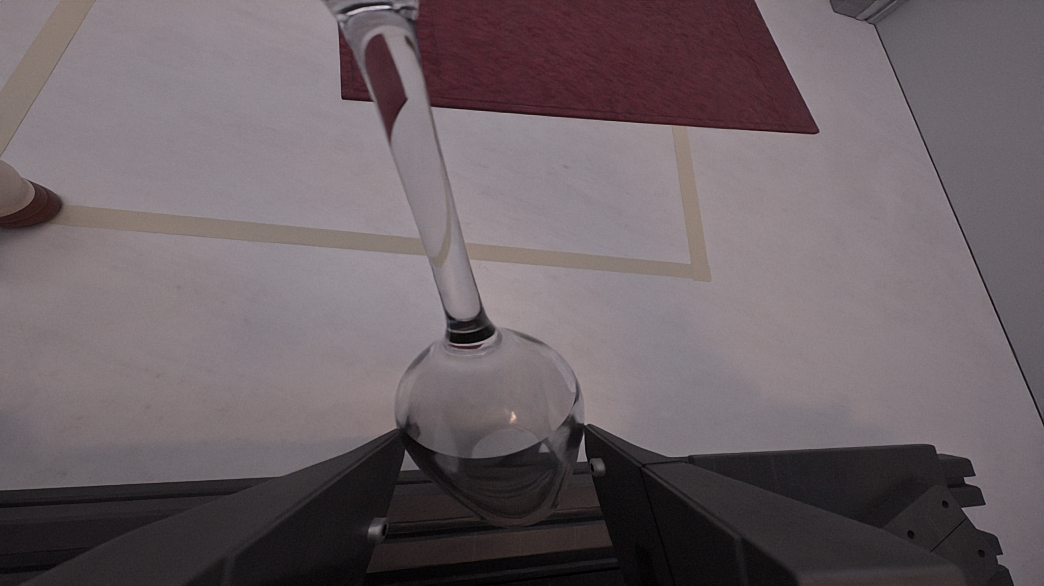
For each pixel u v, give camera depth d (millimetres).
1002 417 329
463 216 263
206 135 237
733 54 404
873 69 477
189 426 186
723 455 204
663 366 263
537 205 281
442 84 292
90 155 216
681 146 341
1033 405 343
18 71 222
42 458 170
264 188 235
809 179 372
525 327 247
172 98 239
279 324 212
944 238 395
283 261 223
